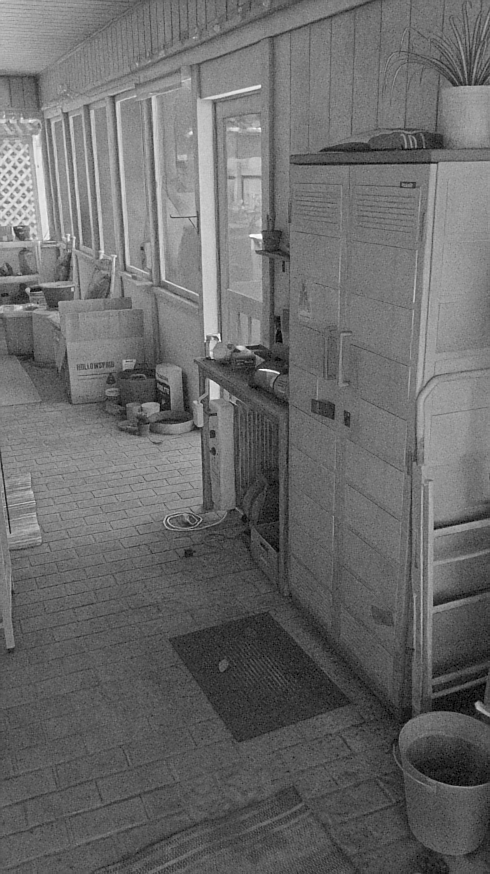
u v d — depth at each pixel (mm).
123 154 6447
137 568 3447
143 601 3182
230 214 4574
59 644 2904
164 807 2160
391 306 2137
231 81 4021
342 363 2375
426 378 2086
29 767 2312
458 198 1950
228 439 3699
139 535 3751
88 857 2008
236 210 4481
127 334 5790
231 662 2772
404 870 1957
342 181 2289
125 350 5831
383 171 2086
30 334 7330
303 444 2792
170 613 3094
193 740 2408
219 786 2232
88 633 2969
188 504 4086
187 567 3445
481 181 1960
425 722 2126
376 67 2807
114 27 5657
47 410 5705
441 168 1907
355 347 2351
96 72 6346
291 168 2580
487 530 2347
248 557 3530
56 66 7820
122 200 6546
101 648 2879
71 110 7863
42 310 7004
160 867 1965
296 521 2956
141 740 2412
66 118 8114
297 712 2516
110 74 5946
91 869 1974
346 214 2295
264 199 3793
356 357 2354
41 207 11122
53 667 2771
